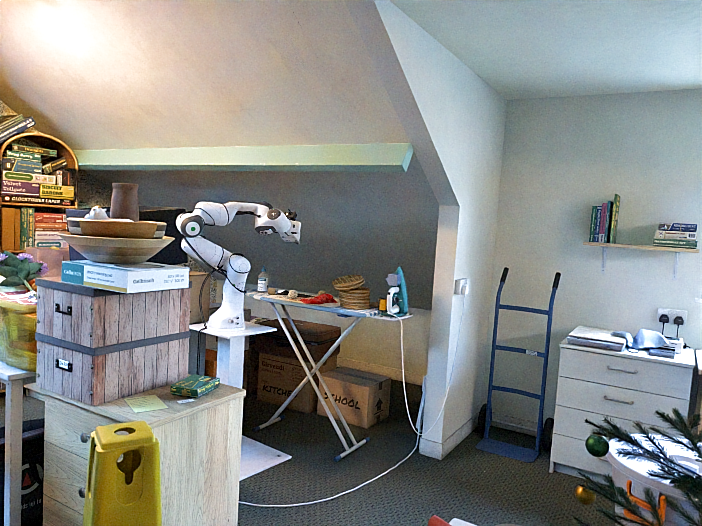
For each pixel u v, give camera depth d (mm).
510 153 3627
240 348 2934
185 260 3200
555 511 2641
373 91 2468
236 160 3205
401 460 3104
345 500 2620
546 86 3237
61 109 3607
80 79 3204
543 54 2665
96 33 2771
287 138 3024
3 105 3805
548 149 3504
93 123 3629
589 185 3388
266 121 2949
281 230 2921
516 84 3235
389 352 4740
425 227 3372
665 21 2173
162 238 1954
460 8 2172
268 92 2726
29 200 3704
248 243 4576
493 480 2928
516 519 2544
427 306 4477
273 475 2827
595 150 3363
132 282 1681
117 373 1829
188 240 2731
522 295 3621
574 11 2132
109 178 4351
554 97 3474
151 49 2736
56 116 3718
